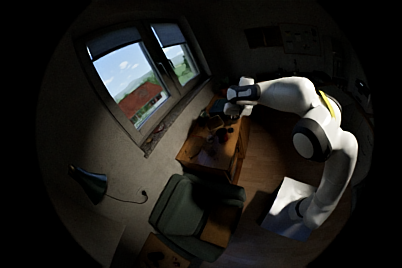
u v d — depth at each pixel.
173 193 0.599
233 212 0.570
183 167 0.963
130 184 0.506
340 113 0.099
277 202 0.445
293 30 0.689
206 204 0.708
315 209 0.124
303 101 0.163
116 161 0.449
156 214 0.532
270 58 1.301
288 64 1.196
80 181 0.123
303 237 0.160
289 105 0.209
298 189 0.422
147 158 0.616
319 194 0.137
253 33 1.077
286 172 0.961
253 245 0.515
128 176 0.504
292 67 1.189
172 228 0.429
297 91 0.168
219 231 0.483
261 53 1.315
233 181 1.132
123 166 0.485
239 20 1.007
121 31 0.387
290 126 1.378
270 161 1.177
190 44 1.179
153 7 0.443
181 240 0.434
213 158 0.725
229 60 1.667
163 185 0.744
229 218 0.542
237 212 0.571
